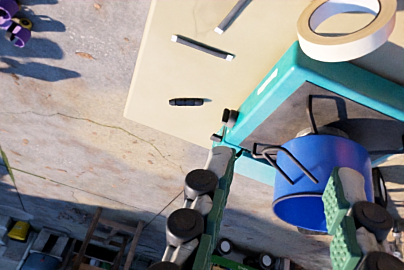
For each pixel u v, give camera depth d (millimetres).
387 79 539
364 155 504
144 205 3734
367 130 538
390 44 484
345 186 143
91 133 2503
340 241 131
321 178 468
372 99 484
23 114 2476
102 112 2208
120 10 1449
